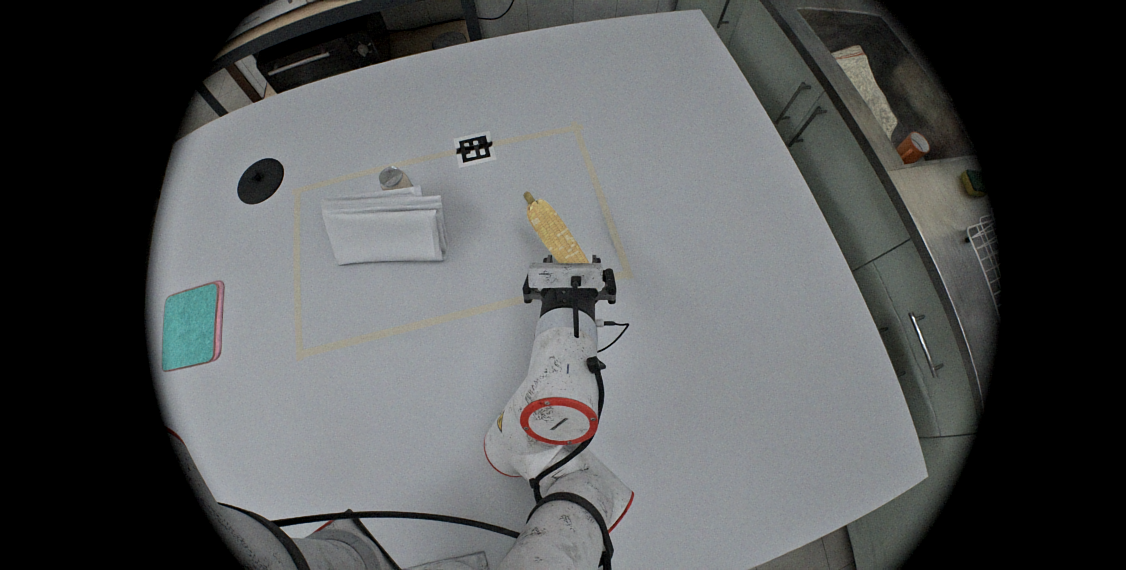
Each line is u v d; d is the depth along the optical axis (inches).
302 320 27.19
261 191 30.43
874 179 34.52
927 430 33.24
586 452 17.36
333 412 25.17
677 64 35.95
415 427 25.04
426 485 23.89
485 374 26.26
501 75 35.02
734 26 48.67
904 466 24.41
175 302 27.19
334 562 10.88
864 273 38.73
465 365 26.43
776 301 28.32
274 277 28.23
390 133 32.71
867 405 25.88
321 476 23.79
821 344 27.31
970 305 28.09
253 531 5.99
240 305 27.44
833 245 29.96
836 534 51.44
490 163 31.75
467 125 33.02
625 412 25.62
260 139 32.64
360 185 30.95
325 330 26.99
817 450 24.90
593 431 14.82
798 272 29.12
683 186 31.37
